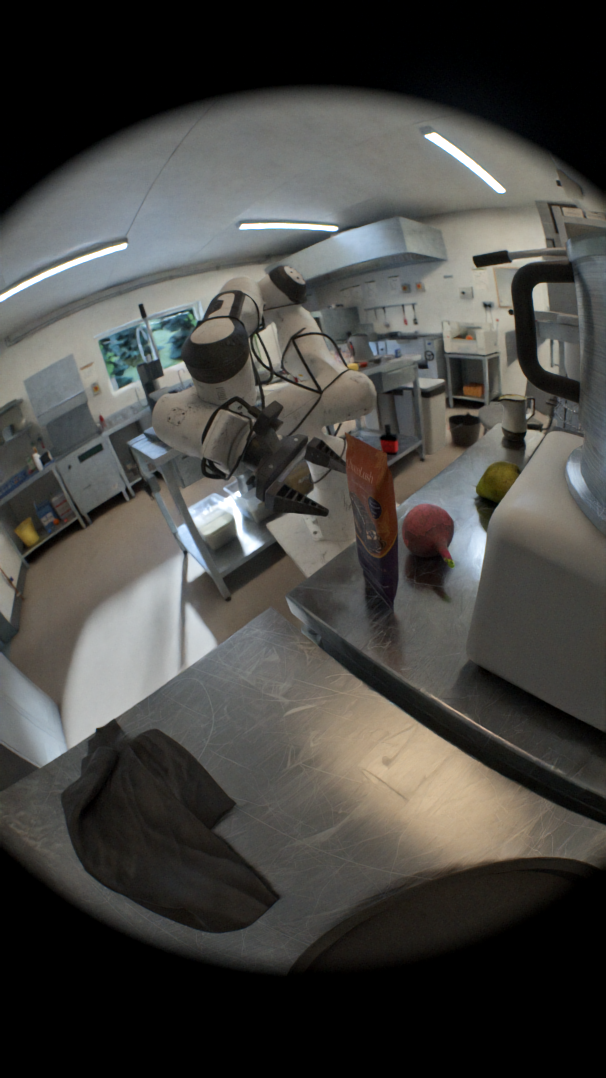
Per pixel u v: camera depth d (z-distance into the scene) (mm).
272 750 272
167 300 3332
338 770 244
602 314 93
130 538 2660
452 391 3585
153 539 2540
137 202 1139
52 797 204
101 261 1853
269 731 290
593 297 93
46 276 1374
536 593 179
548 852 111
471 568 398
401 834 179
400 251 2472
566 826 124
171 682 358
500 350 3194
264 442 418
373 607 387
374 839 181
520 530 175
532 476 207
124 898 113
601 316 94
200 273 3426
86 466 2943
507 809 167
